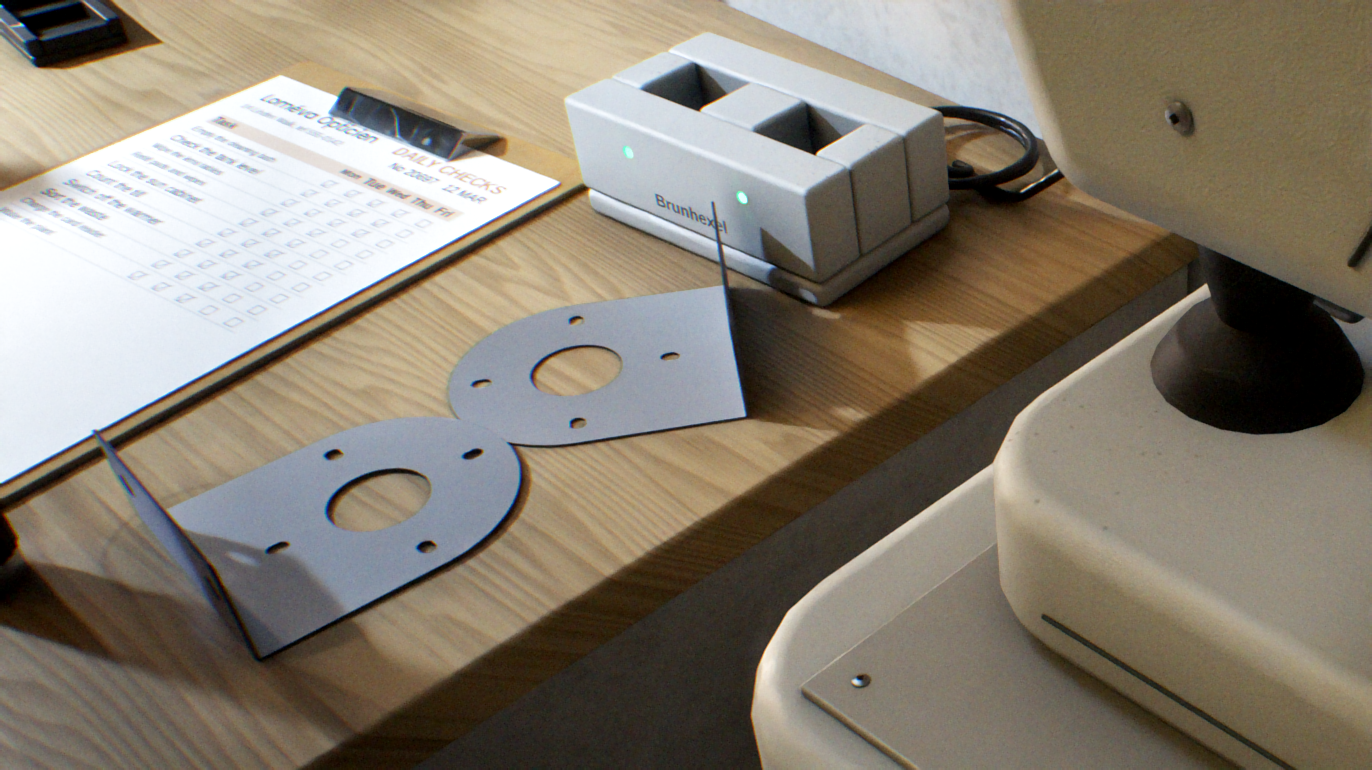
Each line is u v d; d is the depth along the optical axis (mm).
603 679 606
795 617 391
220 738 512
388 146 803
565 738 603
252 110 829
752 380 667
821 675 370
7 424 624
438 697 533
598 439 633
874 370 675
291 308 691
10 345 665
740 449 632
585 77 879
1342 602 327
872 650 377
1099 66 229
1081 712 364
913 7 876
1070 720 362
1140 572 336
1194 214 233
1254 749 333
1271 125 214
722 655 654
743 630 658
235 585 564
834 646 382
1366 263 215
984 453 742
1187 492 353
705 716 662
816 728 362
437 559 576
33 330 673
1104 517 346
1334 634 320
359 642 546
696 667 645
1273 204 221
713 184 701
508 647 549
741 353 682
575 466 621
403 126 808
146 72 870
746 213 699
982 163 816
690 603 626
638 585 585
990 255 748
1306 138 211
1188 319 384
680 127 710
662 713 640
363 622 553
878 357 682
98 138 812
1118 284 753
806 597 398
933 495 724
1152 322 408
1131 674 351
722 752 681
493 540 587
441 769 561
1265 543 341
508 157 801
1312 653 317
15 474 602
